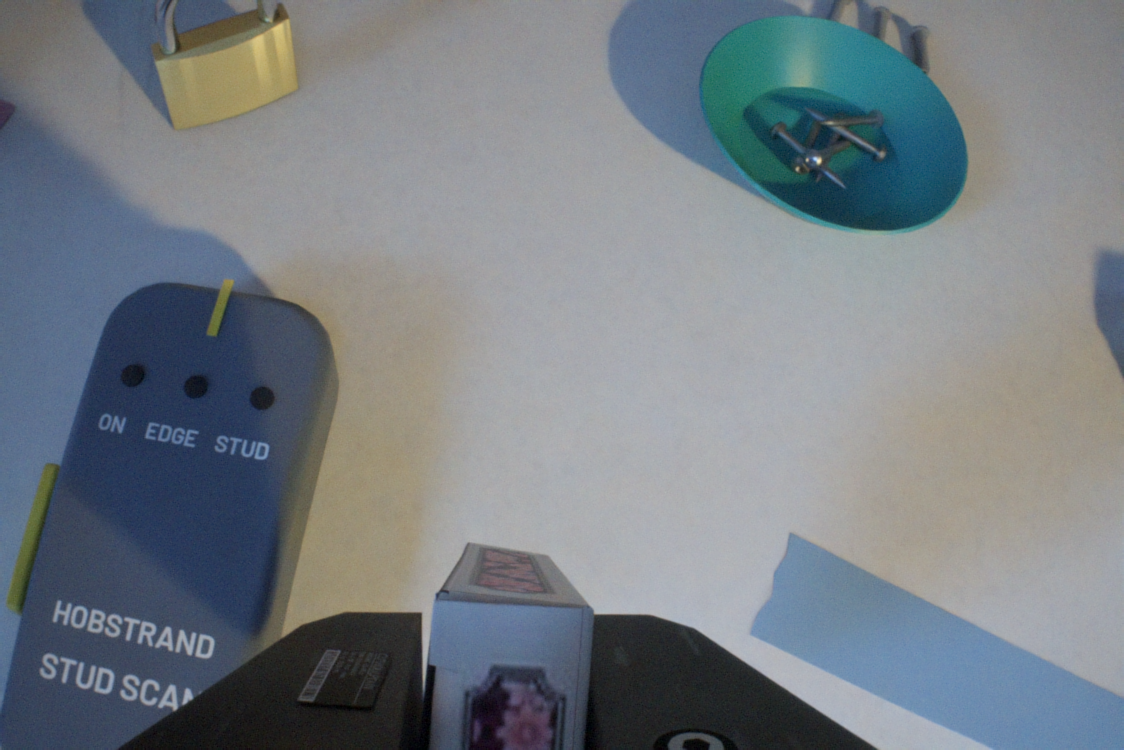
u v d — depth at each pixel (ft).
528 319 1.049
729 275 1.110
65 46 1.159
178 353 0.872
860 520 0.988
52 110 1.107
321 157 1.117
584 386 1.021
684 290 1.092
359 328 1.019
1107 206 1.262
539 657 0.324
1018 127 1.307
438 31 1.236
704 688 0.336
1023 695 0.913
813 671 0.906
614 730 0.303
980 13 1.425
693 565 0.944
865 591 0.950
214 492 0.816
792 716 0.314
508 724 0.319
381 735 0.293
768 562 0.954
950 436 1.048
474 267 1.072
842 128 1.191
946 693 0.907
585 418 1.004
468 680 0.320
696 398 1.030
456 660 0.320
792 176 1.176
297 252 1.053
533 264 1.083
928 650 0.927
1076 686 0.922
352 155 1.124
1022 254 1.191
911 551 0.978
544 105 1.195
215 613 0.768
